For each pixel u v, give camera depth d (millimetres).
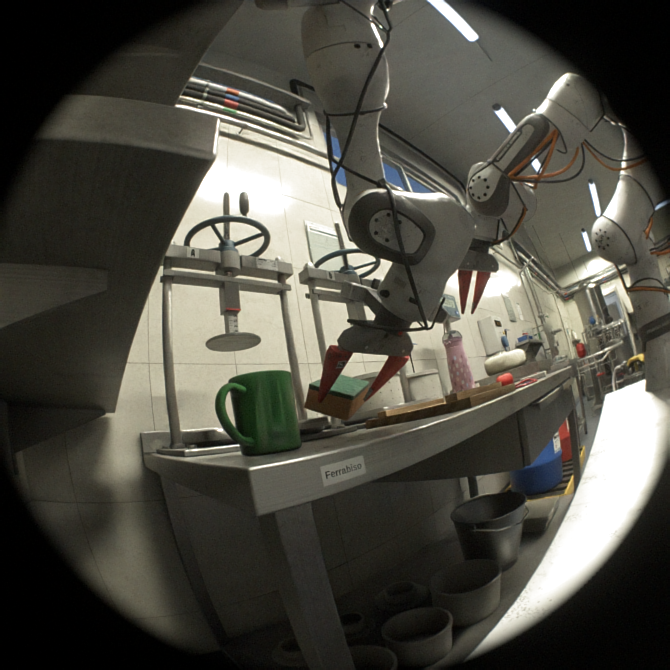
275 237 1325
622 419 352
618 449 248
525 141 437
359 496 1151
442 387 1742
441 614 521
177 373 893
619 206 419
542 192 3937
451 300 1676
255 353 1093
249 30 1442
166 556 647
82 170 75
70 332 194
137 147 78
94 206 94
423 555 1113
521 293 3686
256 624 686
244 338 690
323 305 1370
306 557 244
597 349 4173
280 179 1470
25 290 101
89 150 69
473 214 657
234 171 1297
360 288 528
